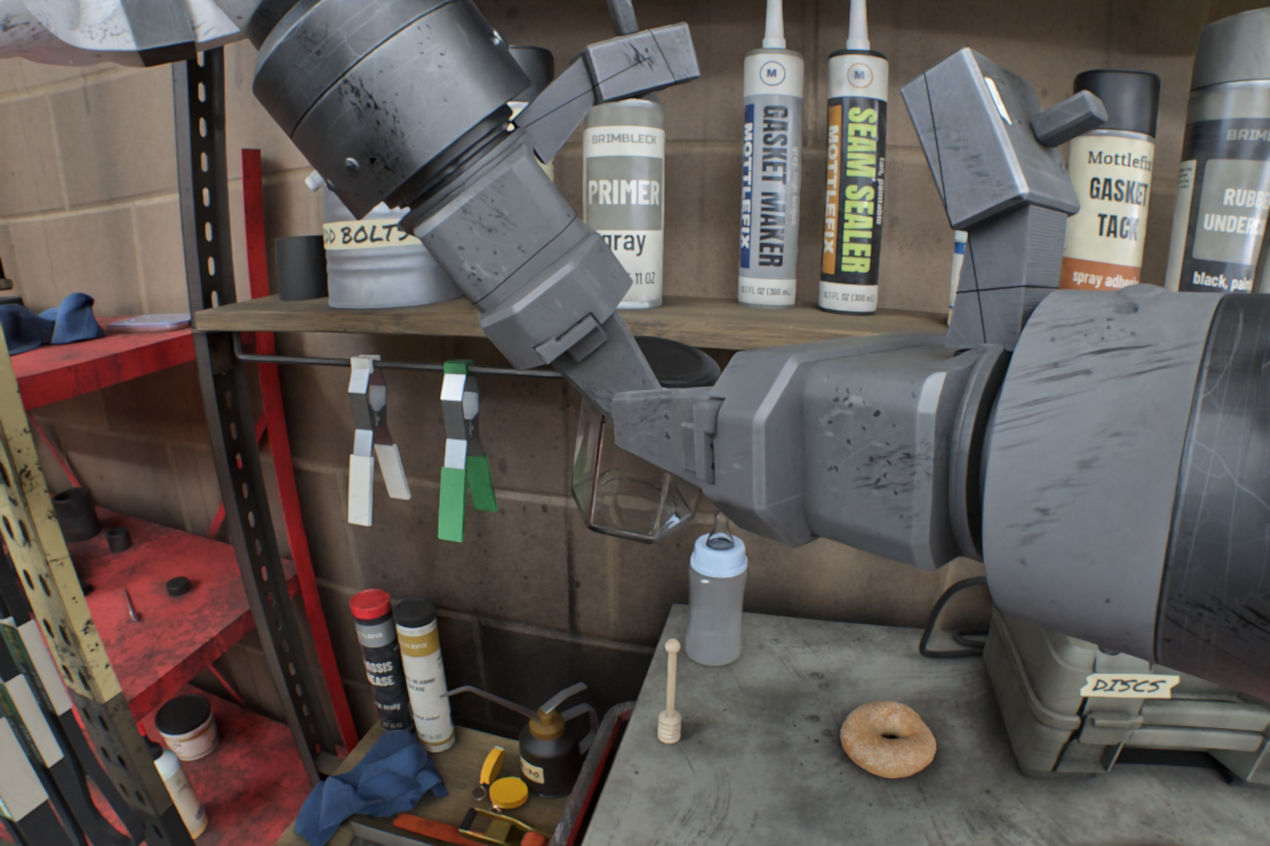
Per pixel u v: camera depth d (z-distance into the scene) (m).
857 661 0.656
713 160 0.631
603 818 0.465
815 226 0.628
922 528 0.148
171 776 0.756
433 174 0.214
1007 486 0.125
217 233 0.613
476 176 0.218
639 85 0.227
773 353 0.177
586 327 0.220
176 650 0.672
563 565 0.819
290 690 0.772
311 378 0.828
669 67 0.227
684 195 0.648
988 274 0.149
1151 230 0.541
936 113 0.143
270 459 0.896
